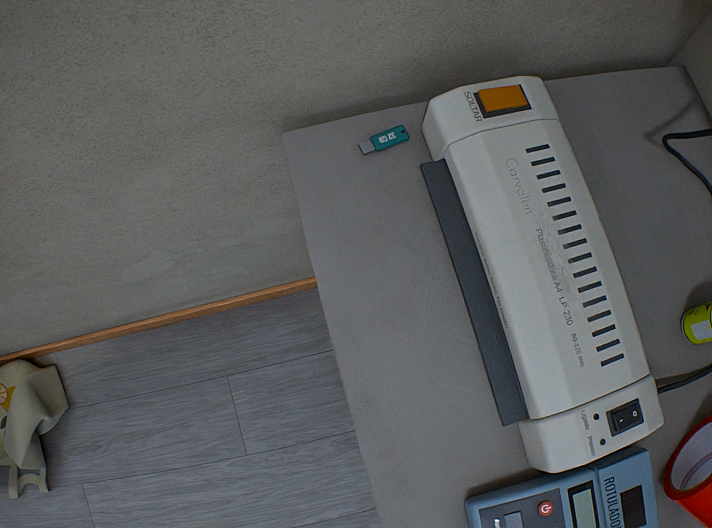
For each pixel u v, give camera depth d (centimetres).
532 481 43.3
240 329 126.4
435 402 46.7
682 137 42.1
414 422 46.3
